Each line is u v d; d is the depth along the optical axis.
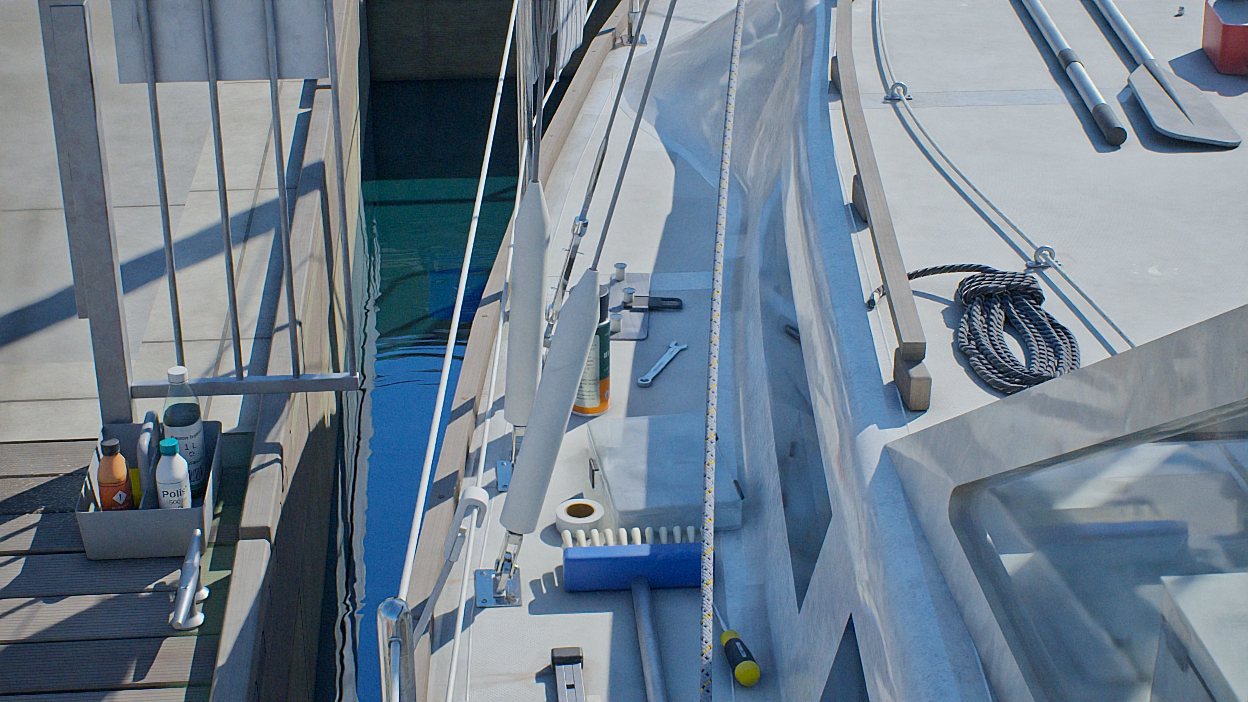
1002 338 2.448
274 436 3.772
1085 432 1.642
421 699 2.245
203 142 5.506
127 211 5.018
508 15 8.410
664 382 3.096
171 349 4.265
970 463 1.919
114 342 3.663
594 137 4.167
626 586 2.533
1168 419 1.485
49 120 5.680
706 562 1.851
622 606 2.506
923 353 2.305
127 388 3.708
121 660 3.185
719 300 2.175
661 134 4.186
